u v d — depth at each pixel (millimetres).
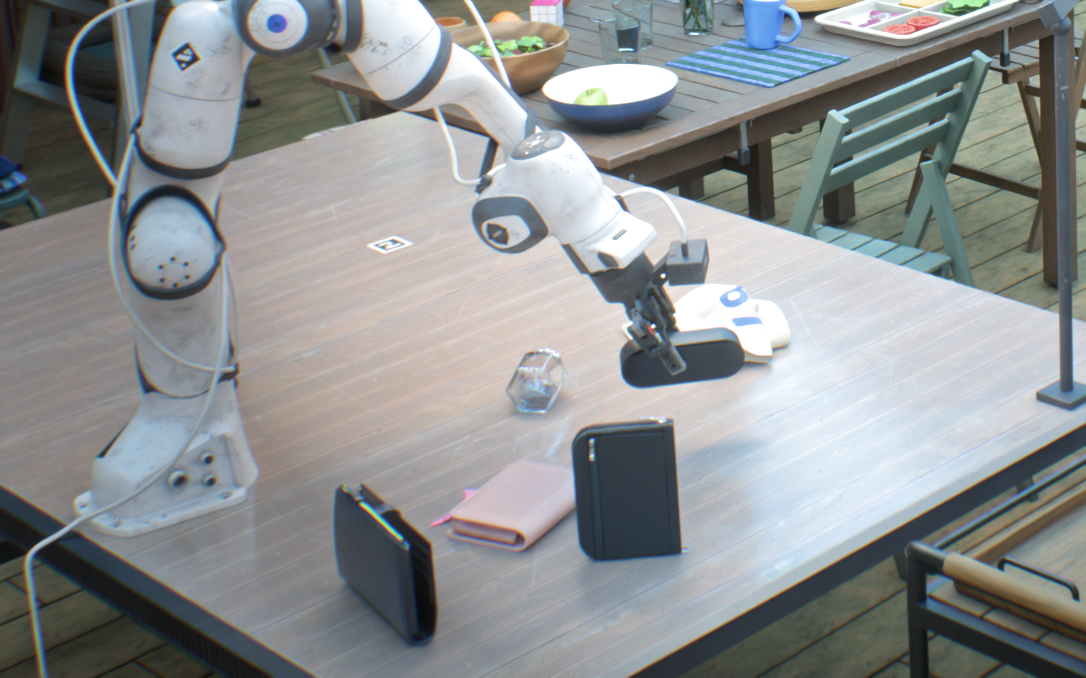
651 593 2612
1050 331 3291
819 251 3626
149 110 2771
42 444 3044
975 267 5517
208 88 2756
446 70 2829
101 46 7318
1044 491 4398
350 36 2769
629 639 2518
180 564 2715
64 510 2859
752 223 3757
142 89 6078
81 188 6303
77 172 6437
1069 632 2374
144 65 6078
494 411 3095
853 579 4099
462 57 2870
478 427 3049
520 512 2744
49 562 2819
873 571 4124
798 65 4610
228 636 2558
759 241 3677
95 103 6214
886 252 4380
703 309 3291
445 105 4447
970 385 3123
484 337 3340
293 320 3426
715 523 2768
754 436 2994
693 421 3044
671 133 4231
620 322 3376
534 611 2582
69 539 2791
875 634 3915
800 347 3266
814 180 3965
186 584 2669
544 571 2669
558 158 2830
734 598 2595
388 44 2787
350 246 3718
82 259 3702
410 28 2799
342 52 2779
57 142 6707
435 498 2856
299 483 2908
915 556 2390
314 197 3953
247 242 3752
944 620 2439
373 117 4732
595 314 3409
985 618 2425
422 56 2804
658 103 4224
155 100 2763
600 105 4170
